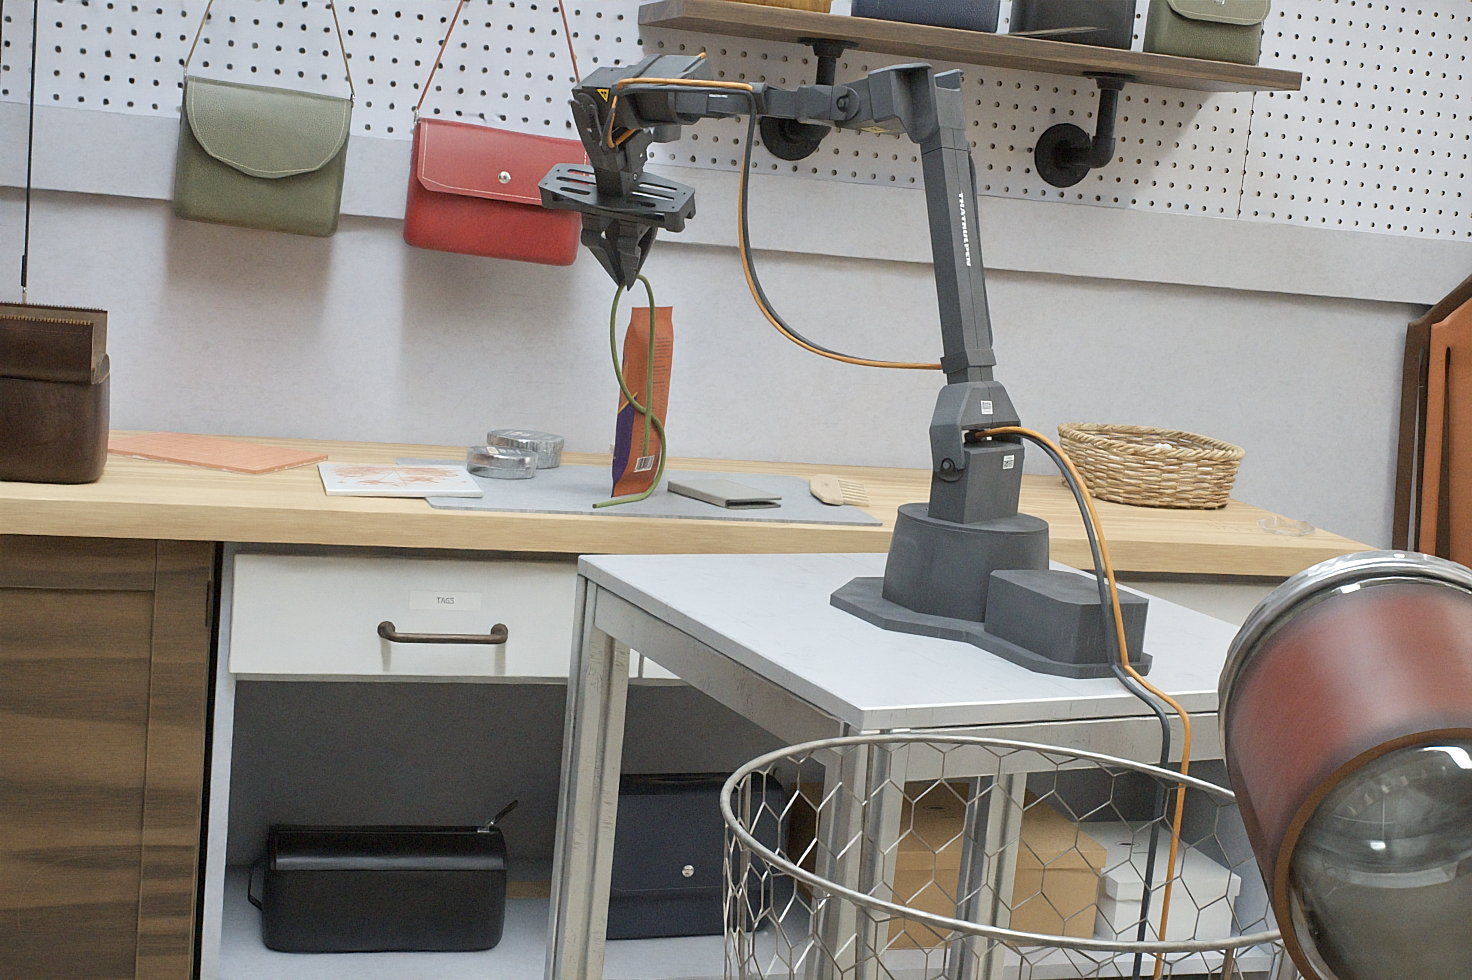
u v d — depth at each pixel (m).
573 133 2.305
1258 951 2.345
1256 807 0.472
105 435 1.901
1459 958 0.485
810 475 2.361
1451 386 2.715
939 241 1.596
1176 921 2.347
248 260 2.222
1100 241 2.507
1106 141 2.378
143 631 1.857
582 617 1.721
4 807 1.848
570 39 2.197
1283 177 2.589
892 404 2.483
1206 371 2.606
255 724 2.292
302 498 1.901
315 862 2.067
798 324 2.427
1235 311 2.603
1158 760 1.441
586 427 2.371
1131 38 2.355
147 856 1.889
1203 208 2.590
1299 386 2.652
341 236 2.247
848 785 1.324
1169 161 2.537
